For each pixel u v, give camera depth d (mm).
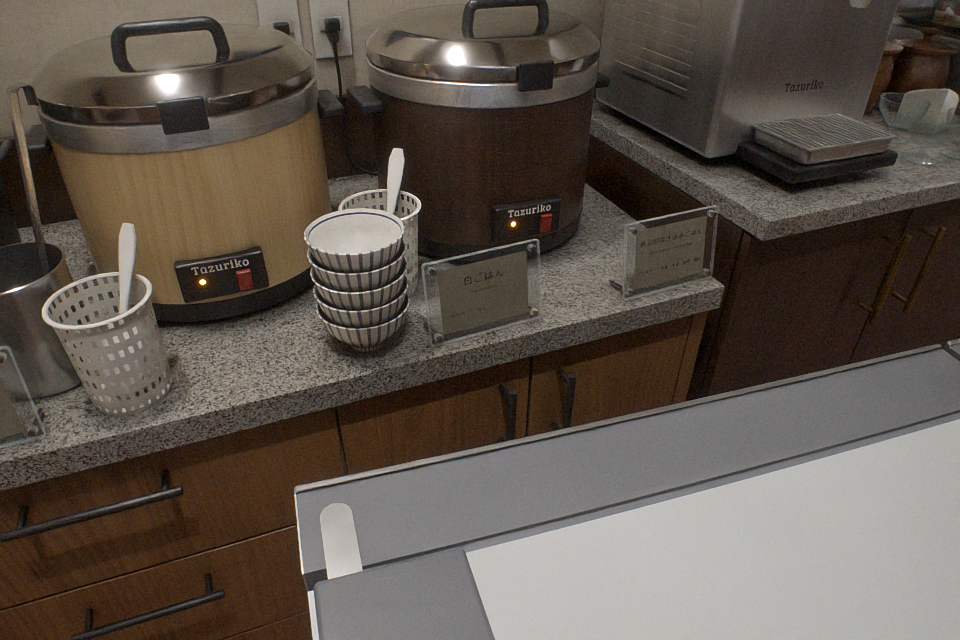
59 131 738
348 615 304
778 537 353
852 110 1139
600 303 934
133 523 813
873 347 1307
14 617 821
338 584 318
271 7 1107
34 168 1082
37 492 734
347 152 1271
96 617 877
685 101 1087
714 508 370
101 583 847
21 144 706
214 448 799
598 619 314
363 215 810
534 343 885
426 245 1016
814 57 1040
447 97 865
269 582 974
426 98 876
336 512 363
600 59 1291
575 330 902
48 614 840
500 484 385
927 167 1122
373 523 362
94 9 1012
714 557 343
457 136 895
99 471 752
